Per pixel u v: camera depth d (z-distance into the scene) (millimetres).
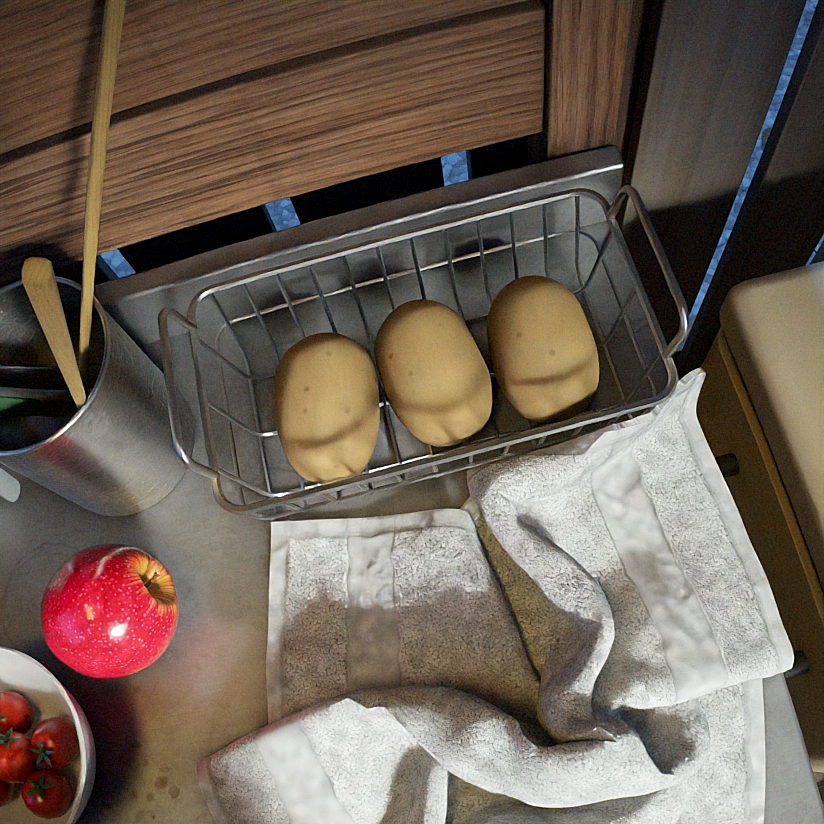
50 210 434
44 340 468
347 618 461
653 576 442
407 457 497
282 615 466
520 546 423
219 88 391
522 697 421
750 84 546
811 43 522
